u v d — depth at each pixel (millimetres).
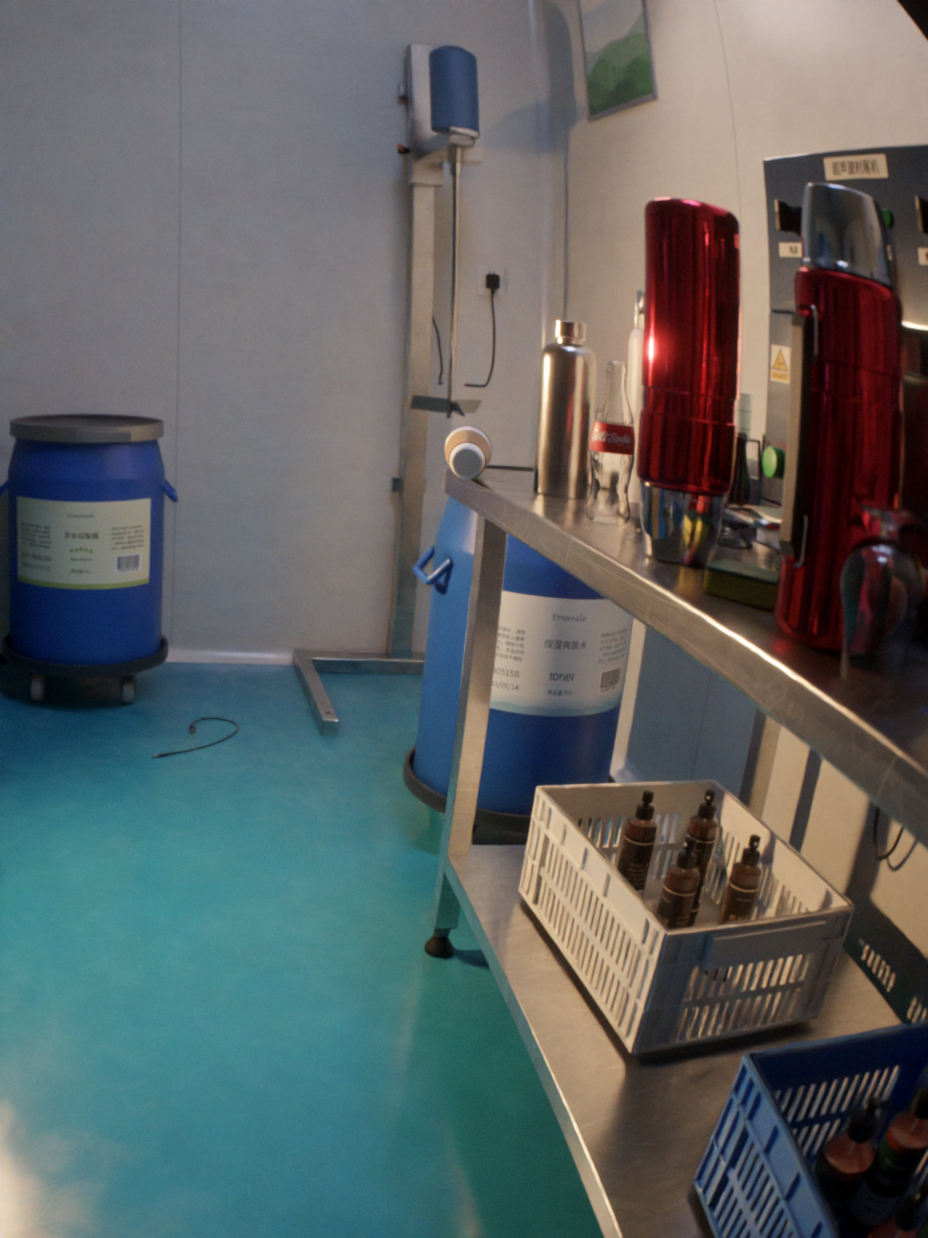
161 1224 1154
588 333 2547
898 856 1250
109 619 2681
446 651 1929
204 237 2841
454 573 1884
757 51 1426
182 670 3091
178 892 1900
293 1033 1504
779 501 934
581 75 2350
